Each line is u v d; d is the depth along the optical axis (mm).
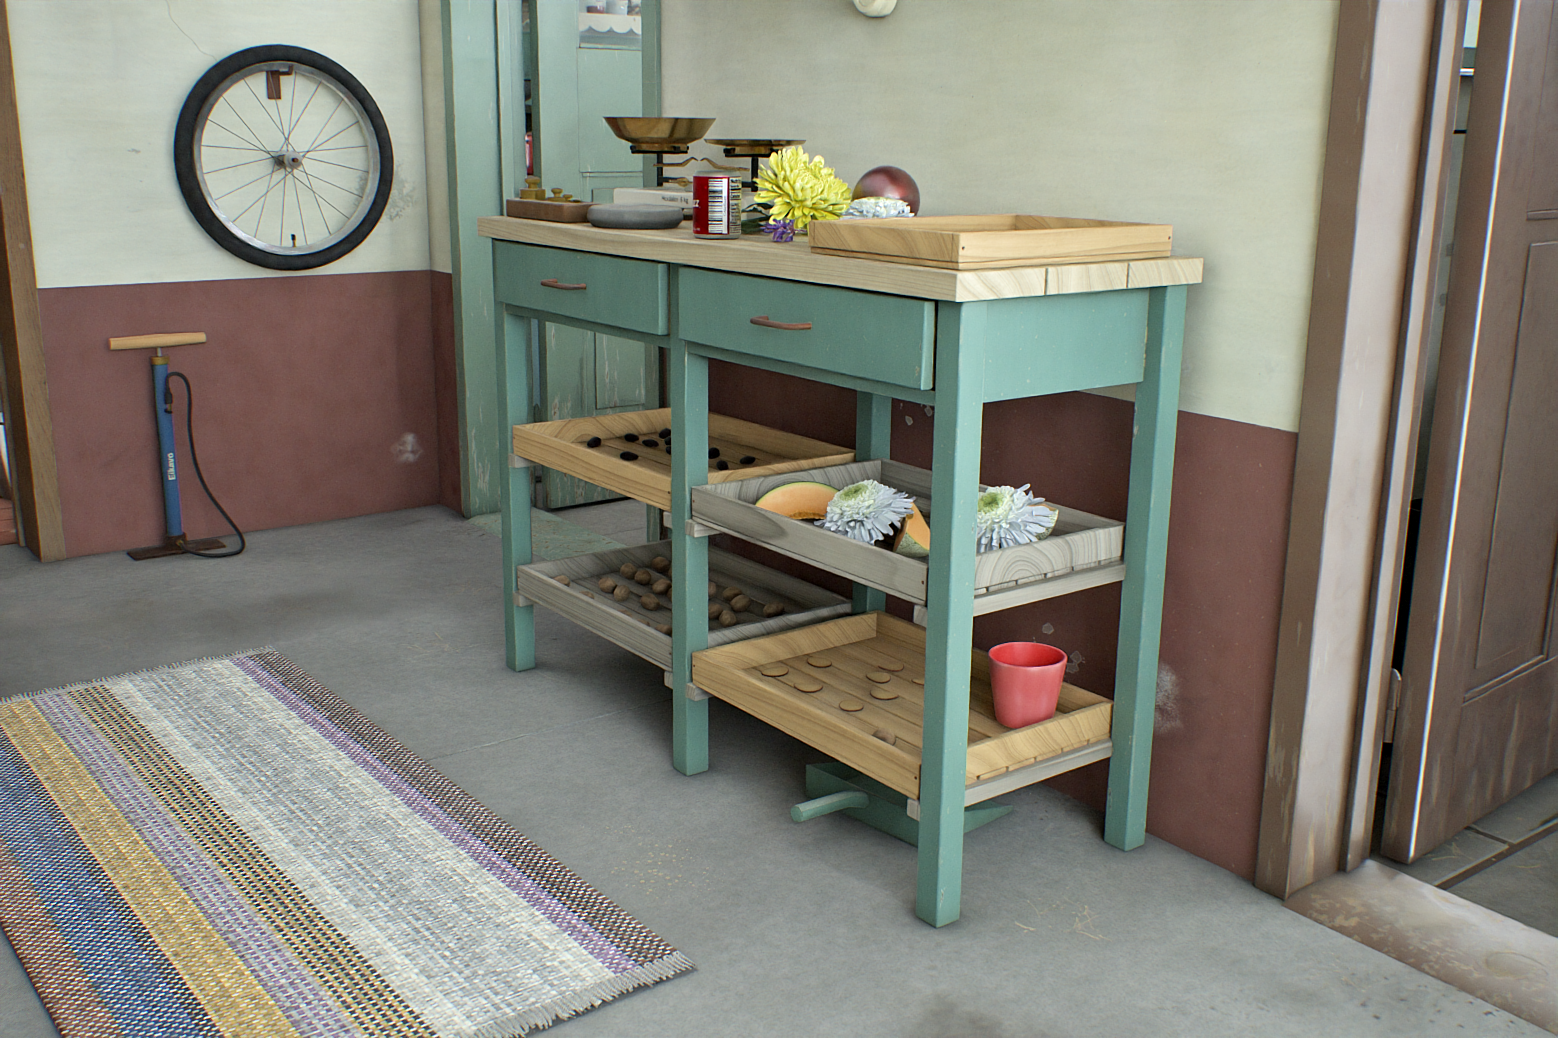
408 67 3626
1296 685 1874
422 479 3866
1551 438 2071
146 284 3369
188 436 3491
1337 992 1732
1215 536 1956
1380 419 1836
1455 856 2065
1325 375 1782
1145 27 1933
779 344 1923
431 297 3778
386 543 3537
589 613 2471
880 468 2370
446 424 3812
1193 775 2040
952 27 2206
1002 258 1704
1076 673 2187
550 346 3731
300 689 2616
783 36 2521
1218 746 2000
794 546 1992
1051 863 2029
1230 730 1980
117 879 1945
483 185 3589
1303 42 1758
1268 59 1797
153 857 2013
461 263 3595
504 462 2632
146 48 3270
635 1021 1659
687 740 2272
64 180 3227
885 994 1717
